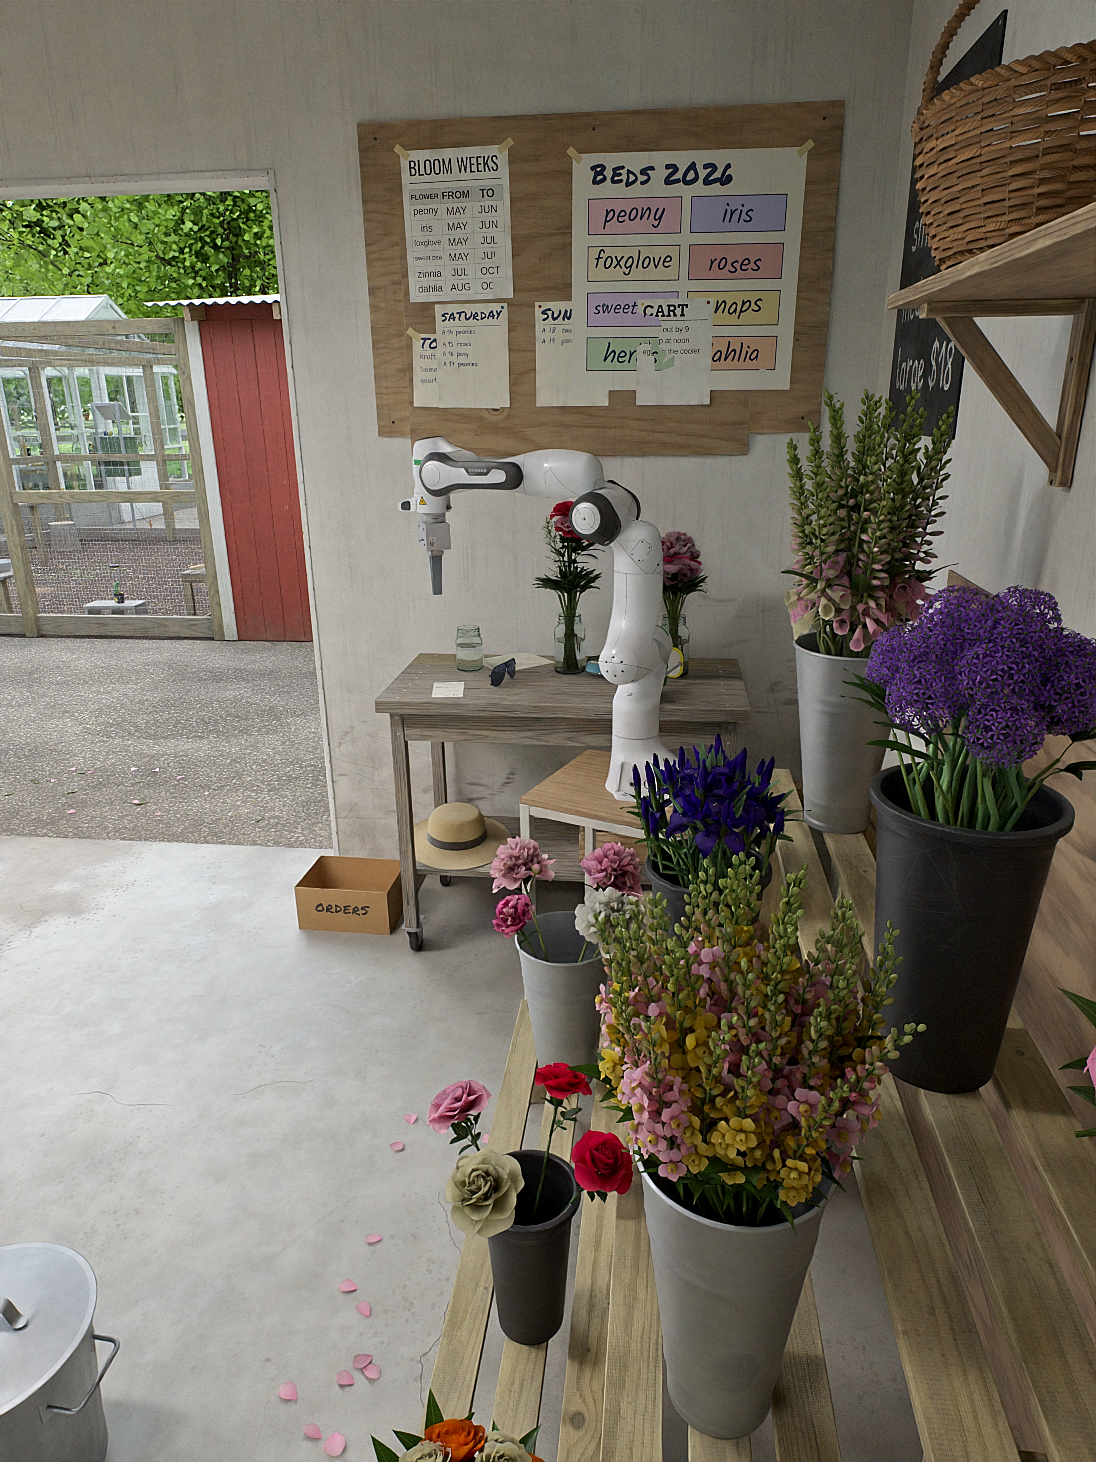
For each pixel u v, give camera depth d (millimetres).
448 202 2610
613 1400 1023
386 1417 1548
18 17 2595
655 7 2419
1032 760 1471
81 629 6764
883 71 2408
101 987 2702
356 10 2497
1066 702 854
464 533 2921
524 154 2552
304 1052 2421
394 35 2506
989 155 949
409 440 2848
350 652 3094
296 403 2849
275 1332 1692
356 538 2966
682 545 2580
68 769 4325
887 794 1059
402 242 2658
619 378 2705
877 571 1468
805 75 2430
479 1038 2465
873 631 1485
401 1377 1611
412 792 3235
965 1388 730
